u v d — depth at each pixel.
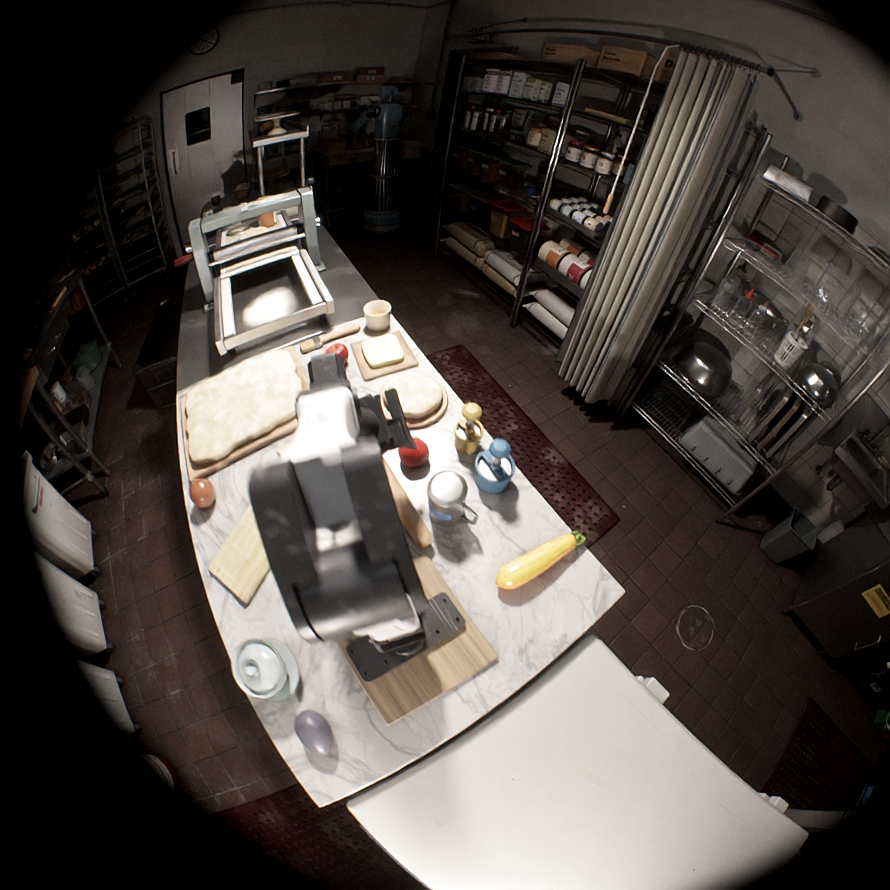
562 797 0.380
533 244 2.097
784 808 0.330
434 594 0.550
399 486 0.636
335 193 2.965
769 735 1.061
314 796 0.270
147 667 0.662
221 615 0.412
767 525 1.944
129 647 0.661
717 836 0.303
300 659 0.421
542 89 1.570
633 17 1.171
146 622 0.786
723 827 0.318
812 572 1.535
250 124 2.082
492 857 0.279
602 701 0.514
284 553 0.169
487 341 2.447
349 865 0.458
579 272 1.935
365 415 0.495
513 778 0.397
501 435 1.937
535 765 0.419
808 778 0.830
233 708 0.763
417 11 2.073
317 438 0.230
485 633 0.536
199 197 2.261
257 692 0.318
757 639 1.431
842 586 1.167
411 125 3.296
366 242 3.115
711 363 1.680
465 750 0.418
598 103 1.730
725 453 1.760
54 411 0.627
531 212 2.405
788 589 1.656
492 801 0.361
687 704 1.185
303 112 2.398
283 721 0.342
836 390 1.196
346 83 2.277
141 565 0.926
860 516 1.489
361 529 0.192
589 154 1.532
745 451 1.781
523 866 0.271
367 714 0.398
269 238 0.929
